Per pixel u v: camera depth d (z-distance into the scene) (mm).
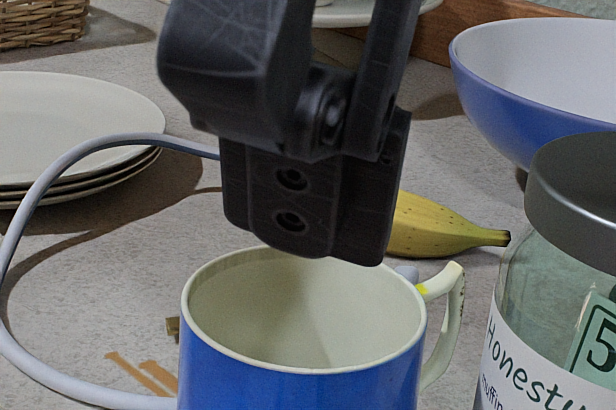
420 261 530
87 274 490
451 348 361
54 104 657
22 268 491
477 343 457
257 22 95
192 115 113
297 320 369
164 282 488
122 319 453
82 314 455
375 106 134
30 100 660
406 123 148
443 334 362
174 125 697
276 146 116
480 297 498
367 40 132
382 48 132
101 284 482
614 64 707
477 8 845
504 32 680
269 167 153
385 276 345
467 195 619
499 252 547
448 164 666
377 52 132
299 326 370
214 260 340
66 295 470
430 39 891
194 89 99
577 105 692
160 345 436
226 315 355
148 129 608
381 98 133
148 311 462
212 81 97
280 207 161
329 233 162
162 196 583
